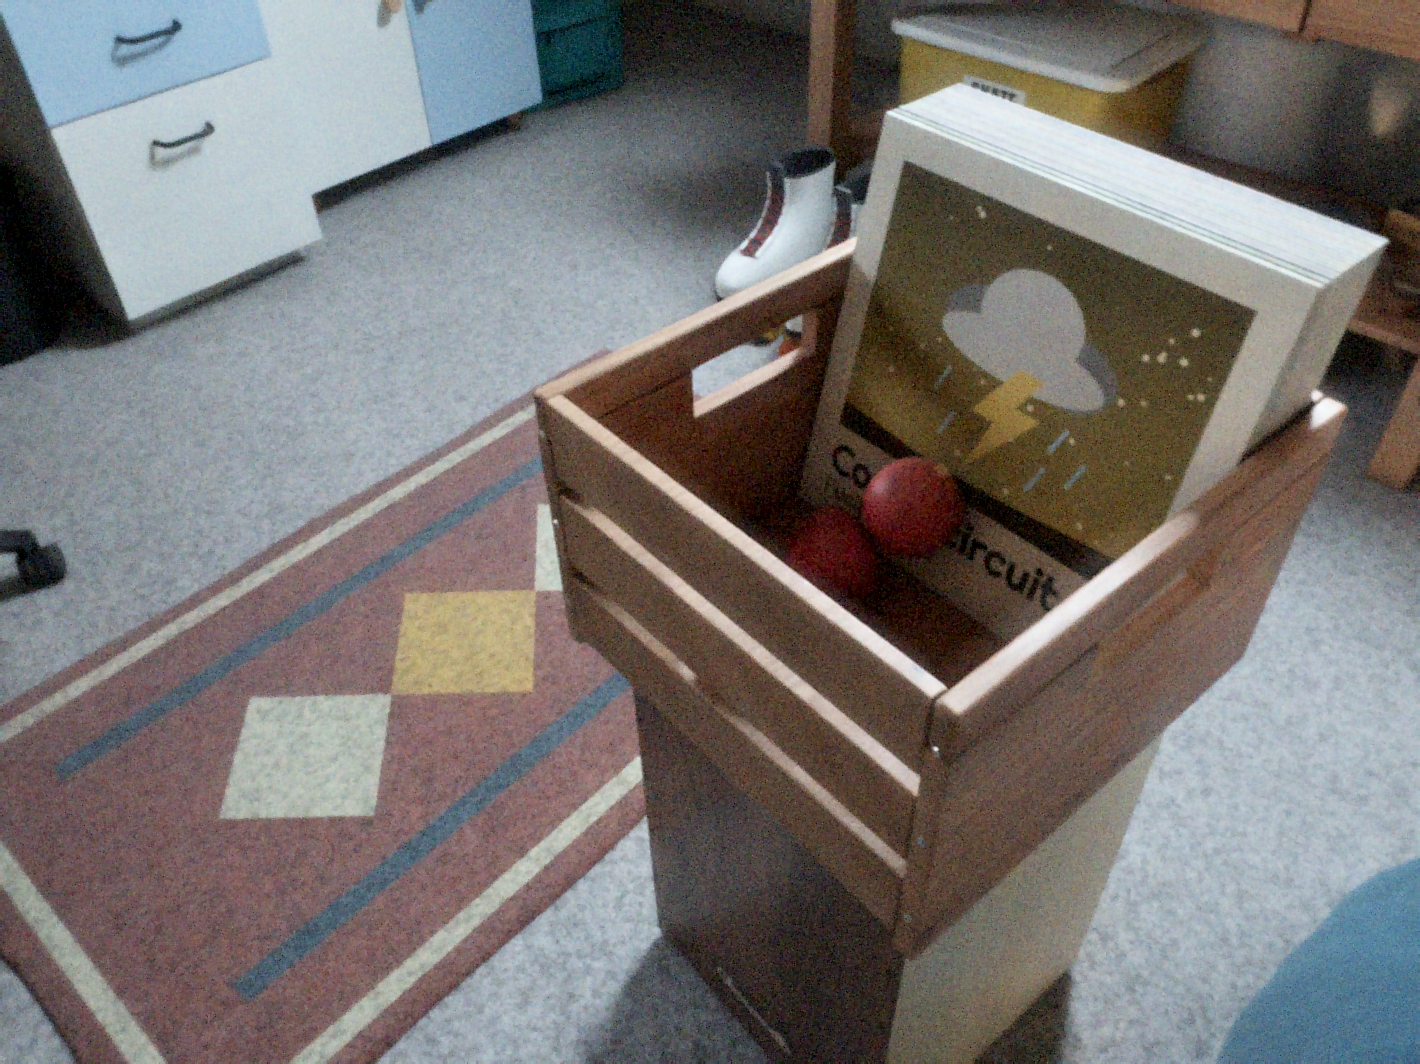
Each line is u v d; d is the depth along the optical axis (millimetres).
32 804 1343
